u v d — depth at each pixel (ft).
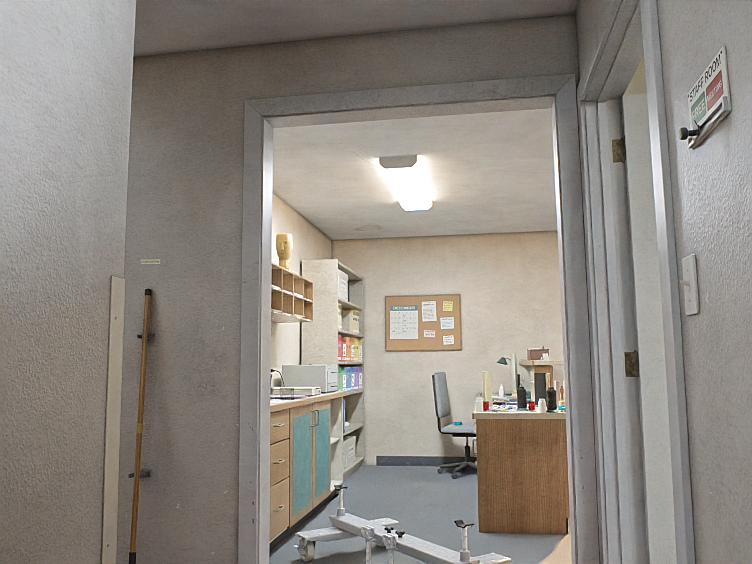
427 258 22.929
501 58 8.533
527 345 21.989
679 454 4.287
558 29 8.452
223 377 8.634
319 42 8.998
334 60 8.927
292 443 12.858
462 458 21.881
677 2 4.180
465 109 8.761
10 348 3.570
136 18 8.413
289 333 18.136
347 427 21.081
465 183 16.371
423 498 16.717
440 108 8.719
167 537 8.494
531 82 8.368
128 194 9.205
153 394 8.771
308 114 8.889
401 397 22.484
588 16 7.482
